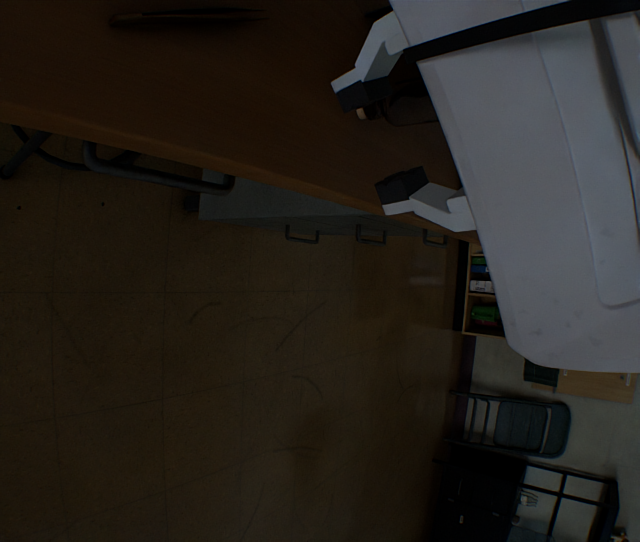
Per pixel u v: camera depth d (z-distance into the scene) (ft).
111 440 2.921
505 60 0.311
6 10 0.413
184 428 3.517
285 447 4.701
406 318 7.203
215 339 3.797
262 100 0.823
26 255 2.390
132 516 3.036
